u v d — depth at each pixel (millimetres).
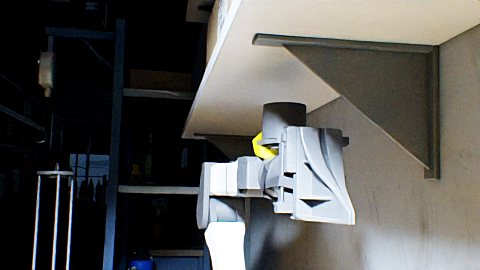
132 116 2480
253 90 831
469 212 500
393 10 464
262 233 1447
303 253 1040
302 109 646
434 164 552
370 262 718
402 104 563
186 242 3327
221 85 800
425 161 560
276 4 455
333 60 556
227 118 1151
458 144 522
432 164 555
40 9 6593
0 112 4669
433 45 568
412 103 565
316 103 934
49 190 6877
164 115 2417
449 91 542
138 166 2293
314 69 551
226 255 875
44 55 1855
